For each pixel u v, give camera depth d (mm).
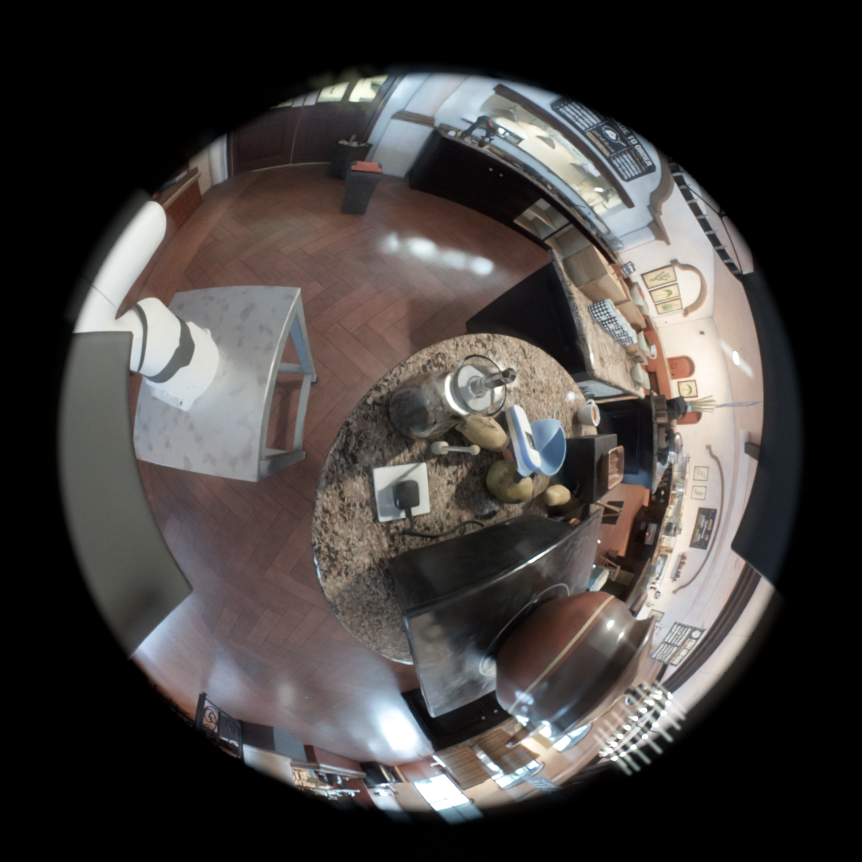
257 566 865
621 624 111
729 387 1876
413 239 1286
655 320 3727
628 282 2603
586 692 63
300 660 863
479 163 842
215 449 290
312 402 1050
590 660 91
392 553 323
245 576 817
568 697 70
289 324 378
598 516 279
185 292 198
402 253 1250
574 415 549
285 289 337
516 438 359
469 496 385
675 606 2765
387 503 312
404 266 1261
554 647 125
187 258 444
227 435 303
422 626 146
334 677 948
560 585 238
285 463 574
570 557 242
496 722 685
